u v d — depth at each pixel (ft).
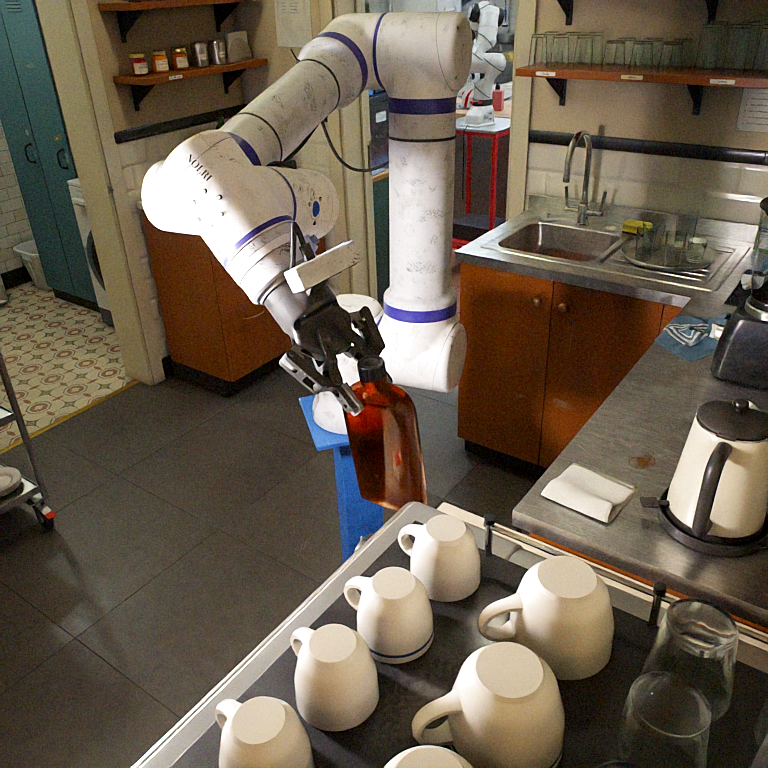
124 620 7.566
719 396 5.392
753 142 7.846
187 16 10.621
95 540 8.662
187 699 6.712
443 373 5.025
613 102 8.520
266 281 2.688
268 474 9.674
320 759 1.641
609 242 8.692
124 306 11.340
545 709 1.528
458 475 9.502
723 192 8.241
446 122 4.464
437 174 4.570
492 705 1.524
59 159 12.945
